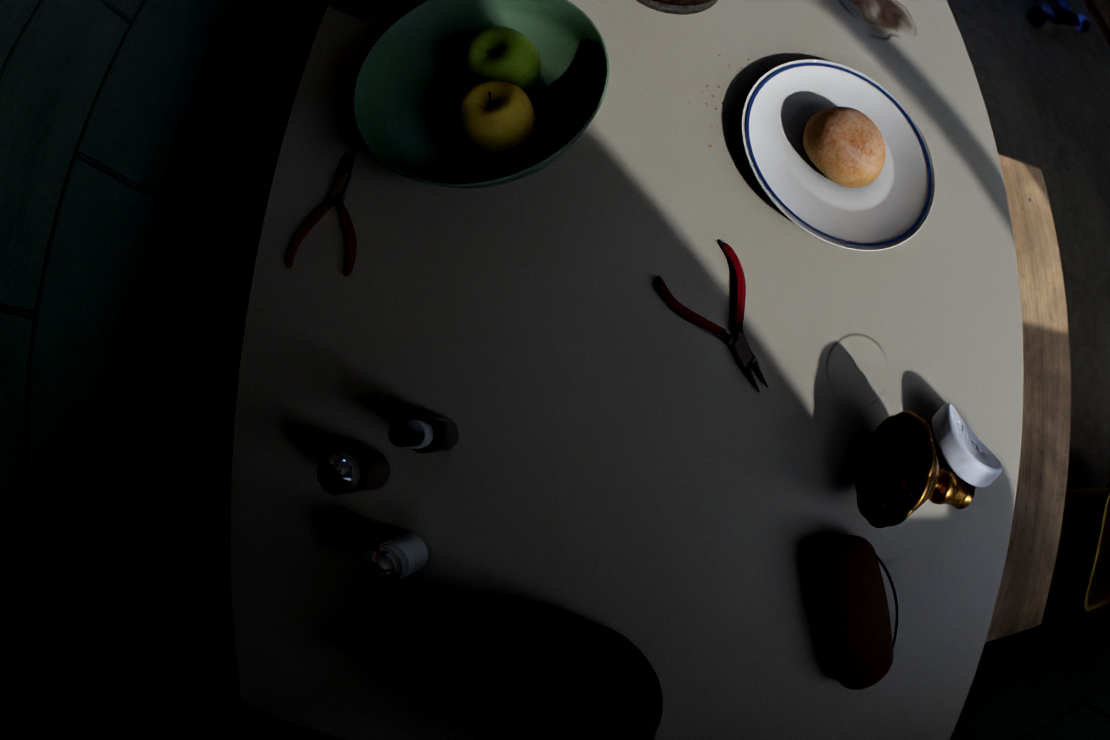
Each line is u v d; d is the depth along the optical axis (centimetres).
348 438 54.0
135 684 51.3
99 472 76.7
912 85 51.0
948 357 48.0
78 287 69.9
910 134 49.1
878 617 42.7
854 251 50.3
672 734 47.5
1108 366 107.4
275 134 91.5
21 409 58.2
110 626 64.6
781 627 47.6
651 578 49.6
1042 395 71.5
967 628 44.5
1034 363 72.3
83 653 52.2
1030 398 71.9
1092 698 35.5
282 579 53.4
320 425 54.4
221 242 90.5
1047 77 117.2
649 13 55.1
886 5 52.2
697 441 50.4
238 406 55.7
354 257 55.2
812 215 49.8
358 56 58.6
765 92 51.2
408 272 54.9
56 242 63.1
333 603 52.5
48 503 63.2
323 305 55.6
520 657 42.4
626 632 49.3
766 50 53.2
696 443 50.4
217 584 84.5
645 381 51.4
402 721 50.5
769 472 49.3
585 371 52.1
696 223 52.3
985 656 72.9
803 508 48.6
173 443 87.9
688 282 51.8
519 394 52.5
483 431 52.6
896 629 43.6
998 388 46.9
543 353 52.7
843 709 45.5
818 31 52.8
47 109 53.2
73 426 70.5
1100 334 108.9
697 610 48.8
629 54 54.8
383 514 52.9
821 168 49.3
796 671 46.8
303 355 55.3
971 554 45.5
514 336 53.1
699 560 49.2
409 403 53.6
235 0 92.2
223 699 56.8
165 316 90.6
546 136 53.1
